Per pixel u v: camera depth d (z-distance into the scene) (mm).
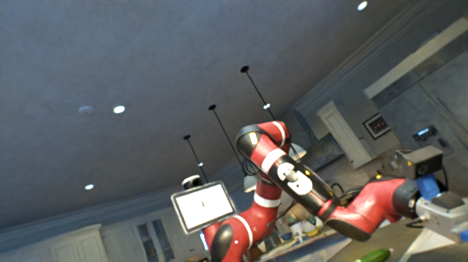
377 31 4388
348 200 4626
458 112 3456
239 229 1045
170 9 2280
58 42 2084
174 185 6662
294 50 3746
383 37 4524
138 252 5348
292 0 2859
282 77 4286
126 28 2246
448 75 3493
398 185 662
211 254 1037
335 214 729
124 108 3140
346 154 4845
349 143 4793
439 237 1025
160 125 3866
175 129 4175
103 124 3238
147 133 3894
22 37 1935
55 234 5051
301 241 2619
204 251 6517
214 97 3873
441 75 3540
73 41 2132
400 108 3887
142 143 4084
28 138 2860
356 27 3967
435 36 3733
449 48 3622
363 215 702
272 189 1085
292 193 802
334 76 5121
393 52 4507
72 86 2519
